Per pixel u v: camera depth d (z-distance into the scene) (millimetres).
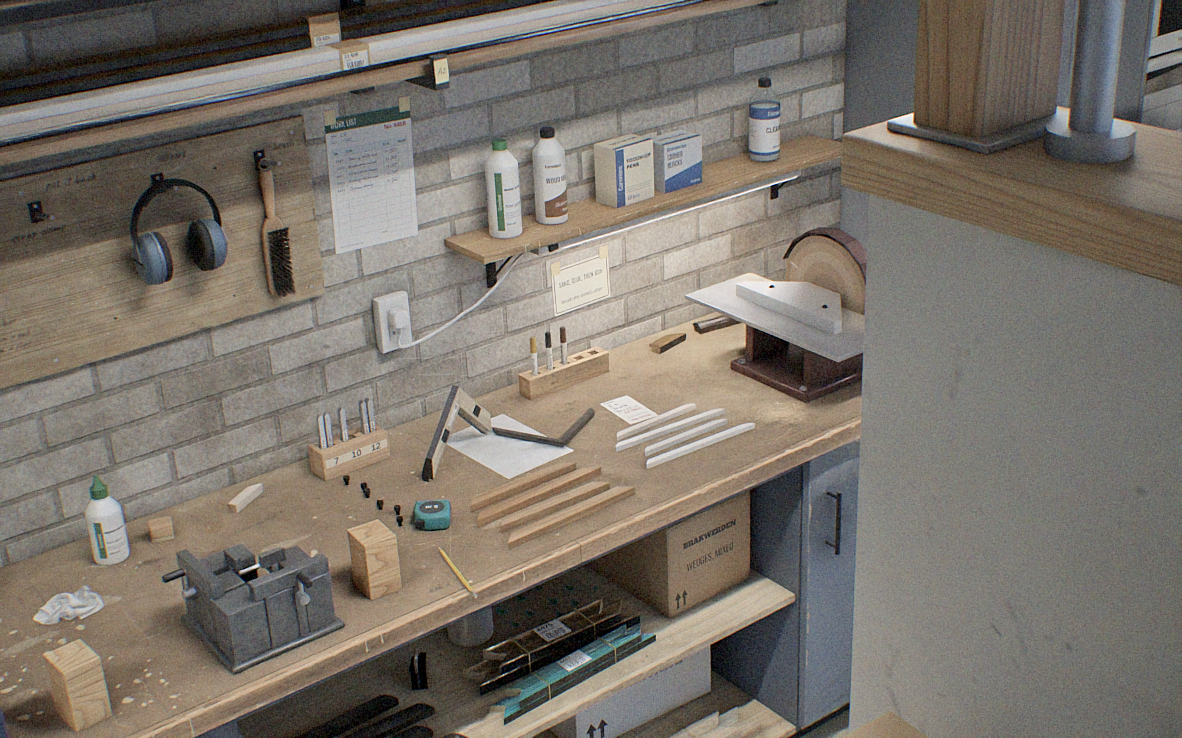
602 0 2936
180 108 2420
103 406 2757
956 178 751
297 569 2411
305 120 2829
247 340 2899
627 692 3349
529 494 2847
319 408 3050
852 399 3189
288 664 2410
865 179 801
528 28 2849
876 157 790
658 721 3423
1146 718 770
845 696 3431
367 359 3085
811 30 3576
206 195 2665
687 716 3435
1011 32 760
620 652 3046
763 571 3313
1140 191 697
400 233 3037
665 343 3454
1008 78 770
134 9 2564
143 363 2780
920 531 864
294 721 2921
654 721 3424
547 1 2942
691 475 2919
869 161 795
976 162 748
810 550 3178
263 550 2735
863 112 3675
